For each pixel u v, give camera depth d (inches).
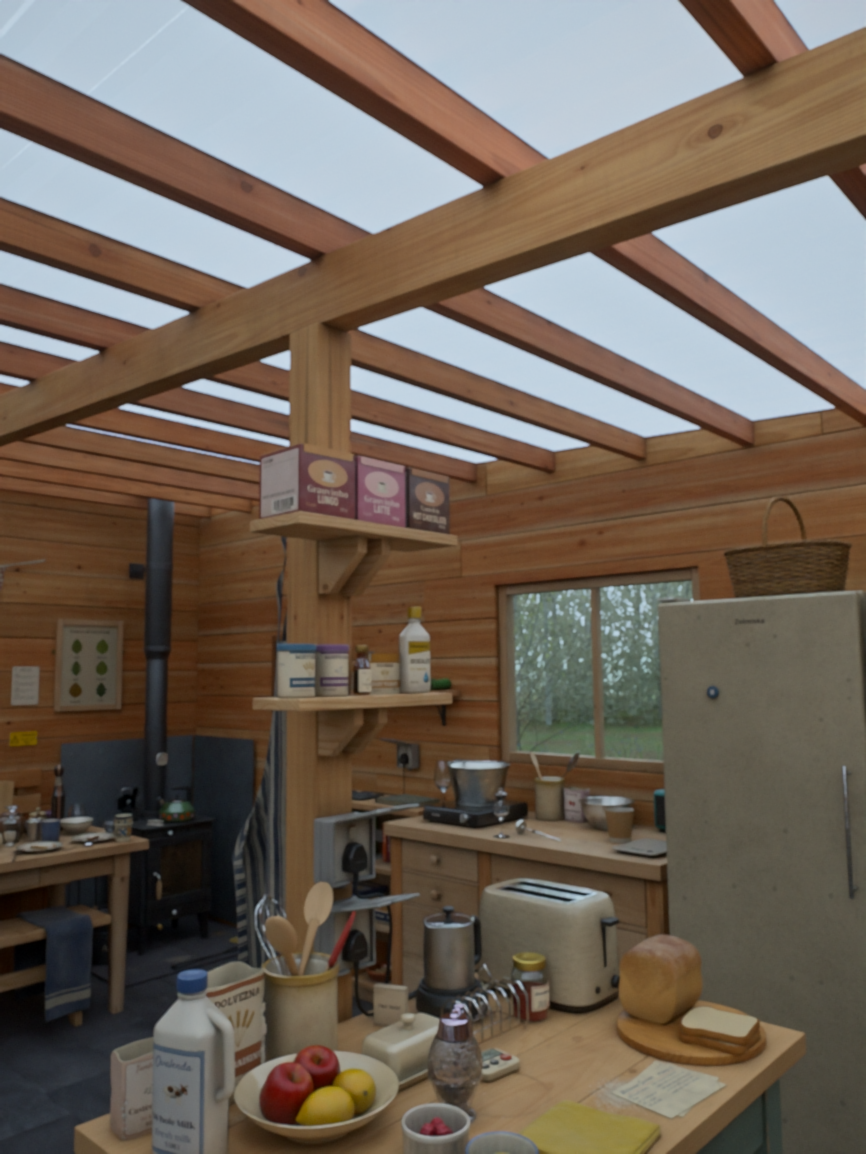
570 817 139.35
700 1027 56.68
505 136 56.55
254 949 69.28
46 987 142.77
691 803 103.46
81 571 202.42
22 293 85.67
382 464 63.72
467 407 125.83
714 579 130.49
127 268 74.83
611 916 66.65
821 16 45.91
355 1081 47.97
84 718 200.02
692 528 133.61
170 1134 43.65
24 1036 143.46
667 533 136.41
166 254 77.38
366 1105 47.74
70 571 200.49
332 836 61.40
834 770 92.85
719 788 101.28
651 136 48.82
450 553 166.81
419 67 50.70
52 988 143.54
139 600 212.55
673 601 107.93
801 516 122.53
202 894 193.84
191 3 41.04
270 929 52.37
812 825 93.94
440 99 51.89
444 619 166.52
